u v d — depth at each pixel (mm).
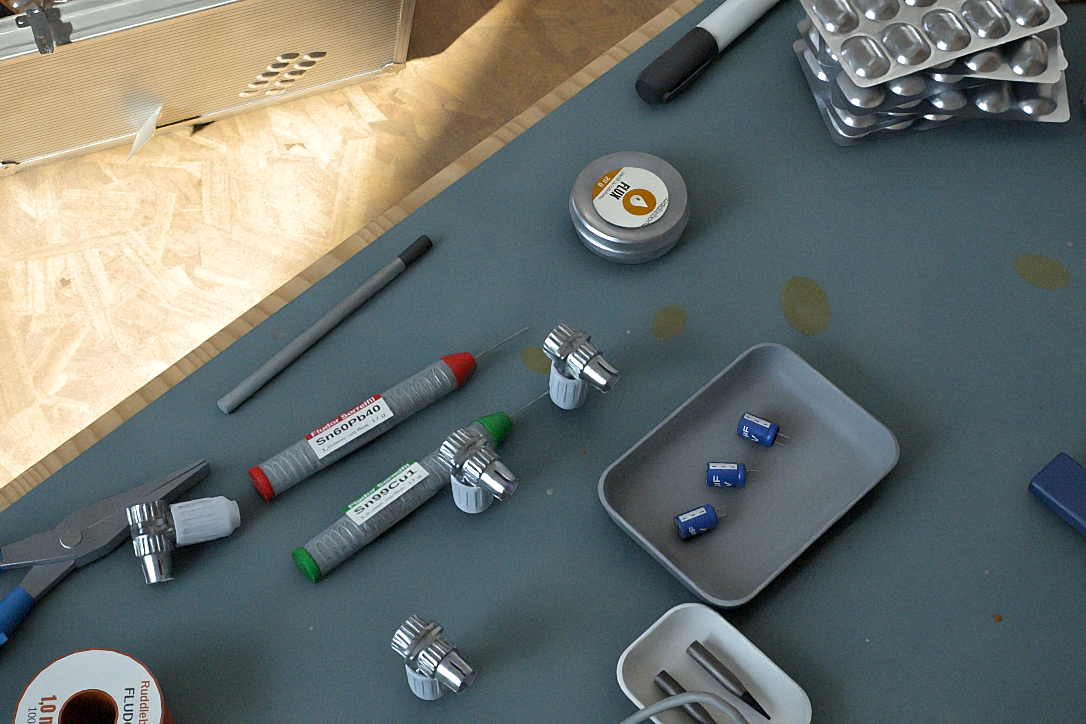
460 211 832
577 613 724
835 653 714
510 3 1996
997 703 703
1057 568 734
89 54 1581
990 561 736
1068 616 723
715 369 786
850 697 704
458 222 829
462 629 720
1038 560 736
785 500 748
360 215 1838
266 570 734
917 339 794
